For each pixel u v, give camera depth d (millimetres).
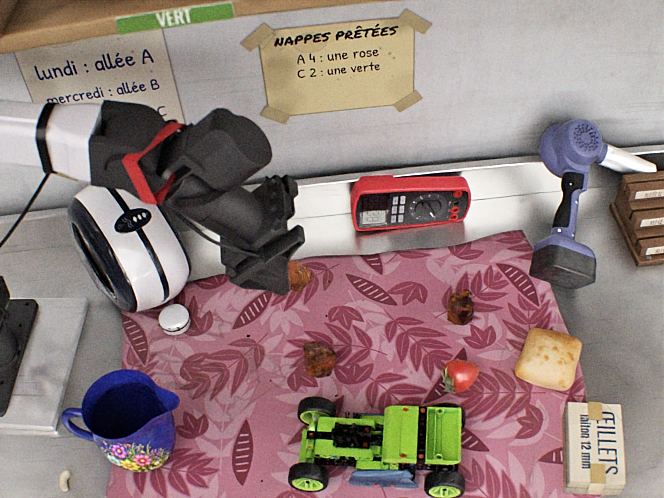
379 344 997
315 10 926
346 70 1001
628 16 961
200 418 938
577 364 951
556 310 1012
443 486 824
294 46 964
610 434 840
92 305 1075
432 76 1021
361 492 857
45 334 1028
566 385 909
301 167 1130
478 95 1053
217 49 957
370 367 974
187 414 943
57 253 1152
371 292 1057
